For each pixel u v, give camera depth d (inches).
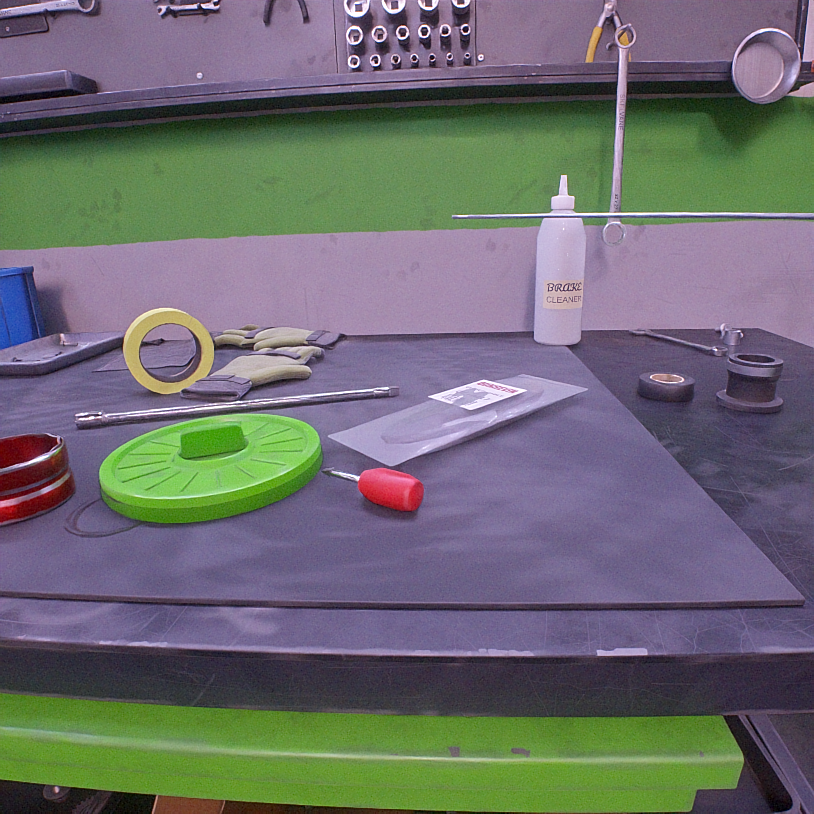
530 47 35.31
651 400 24.65
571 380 27.53
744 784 31.88
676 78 32.81
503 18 34.85
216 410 24.24
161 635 11.26
